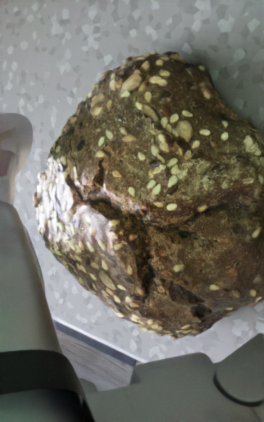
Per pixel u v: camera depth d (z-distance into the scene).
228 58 0.173
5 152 0.155
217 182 0.158
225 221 0.160
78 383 0.084
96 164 0.170
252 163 0.159
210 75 0.175
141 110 0.165
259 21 0.164
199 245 0.161
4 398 0.078
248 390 0.112
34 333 0.088
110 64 0.202
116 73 0.178
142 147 0.164
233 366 0.119
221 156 0.159
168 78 0.167
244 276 0.165
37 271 0.104
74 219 0.178
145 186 0.160
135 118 0.166
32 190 0.244
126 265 0.166
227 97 0.176
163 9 0.183
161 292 0.167
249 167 0.158
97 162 0.170
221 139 0.163
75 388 0.079
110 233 0.162
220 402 0.108
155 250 0.160
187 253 0.161
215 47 0.175
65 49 0.214
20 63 0.231
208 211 0.161
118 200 0.163
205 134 0.163
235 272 0.163
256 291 0.169
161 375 0.112
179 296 0.169
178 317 0.176
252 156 0.160
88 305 0.237
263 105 0.169
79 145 0.177
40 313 0.092
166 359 0.122
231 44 0.171
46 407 0.081
